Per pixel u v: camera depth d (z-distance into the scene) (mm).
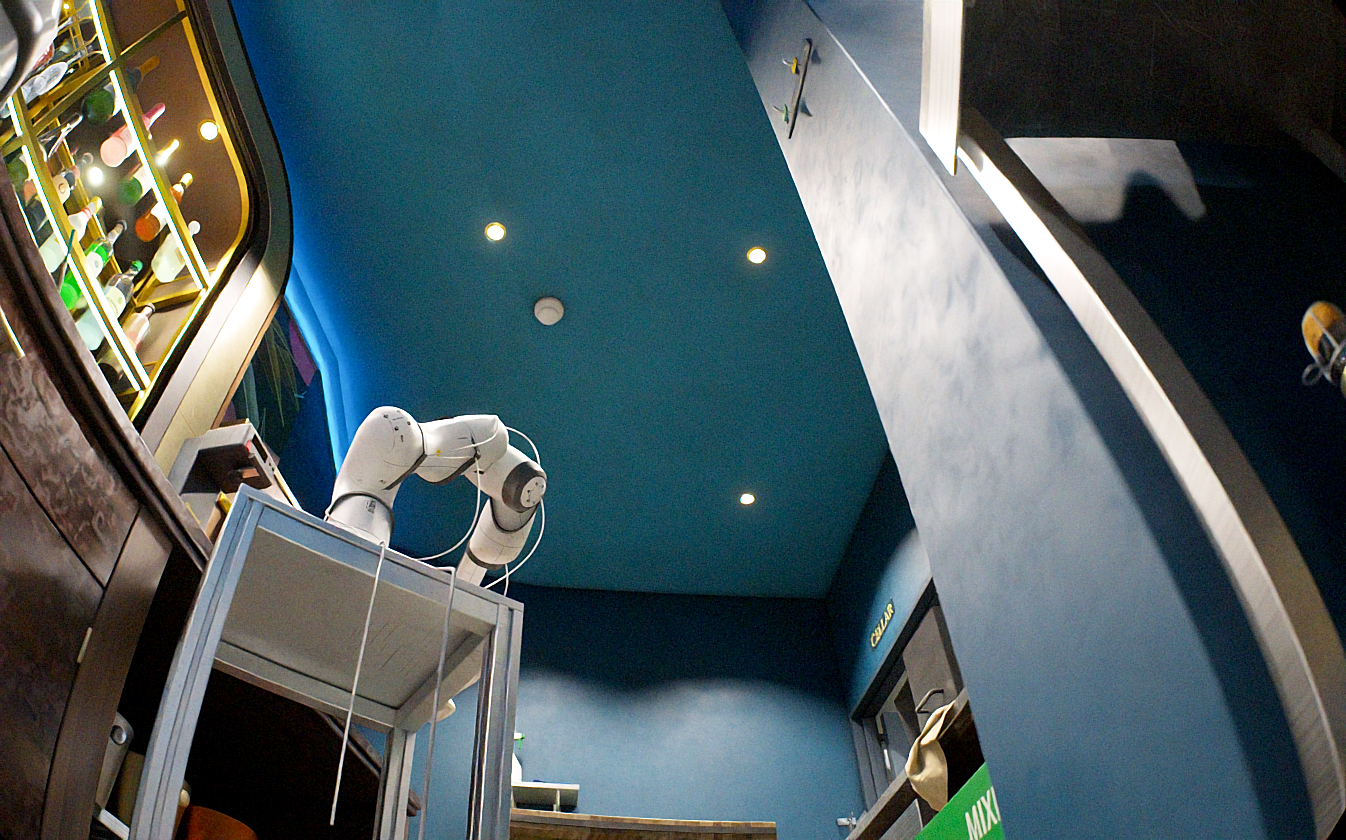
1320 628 296
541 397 3361
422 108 2584
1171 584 400
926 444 746
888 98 908
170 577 1291
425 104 2574
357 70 2516
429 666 1298
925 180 778
